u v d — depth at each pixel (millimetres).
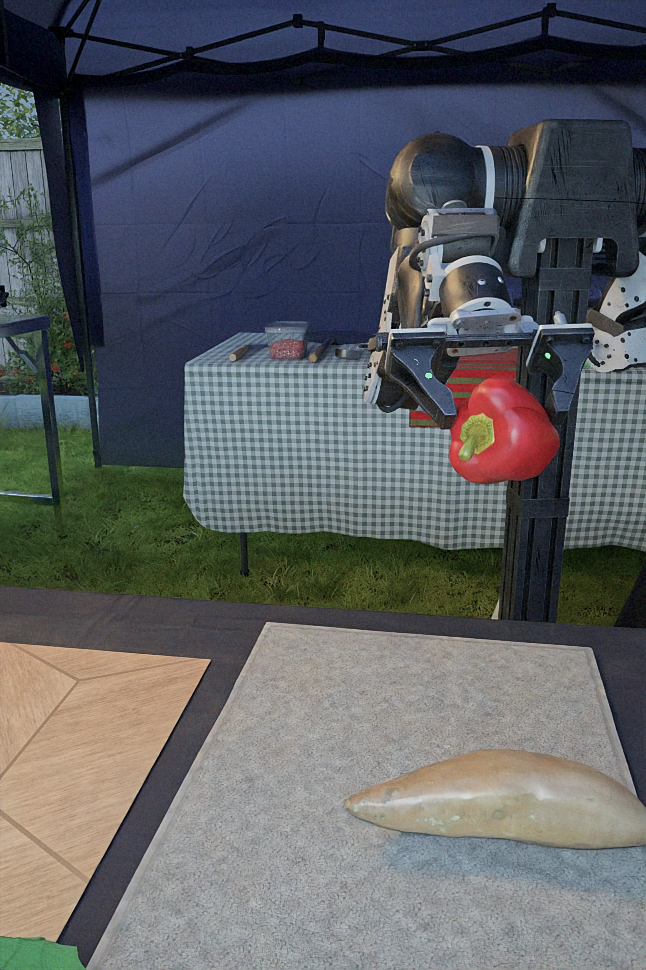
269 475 2475
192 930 447
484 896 469
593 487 2358
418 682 691
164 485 3631
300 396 2384
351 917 455
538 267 899
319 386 2367
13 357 5179
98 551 2876
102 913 463
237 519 2532
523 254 856
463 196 835
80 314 3609
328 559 2766
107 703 668
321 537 2957
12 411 4608
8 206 4615
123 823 535
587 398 2284
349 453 2420
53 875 487
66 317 4551
